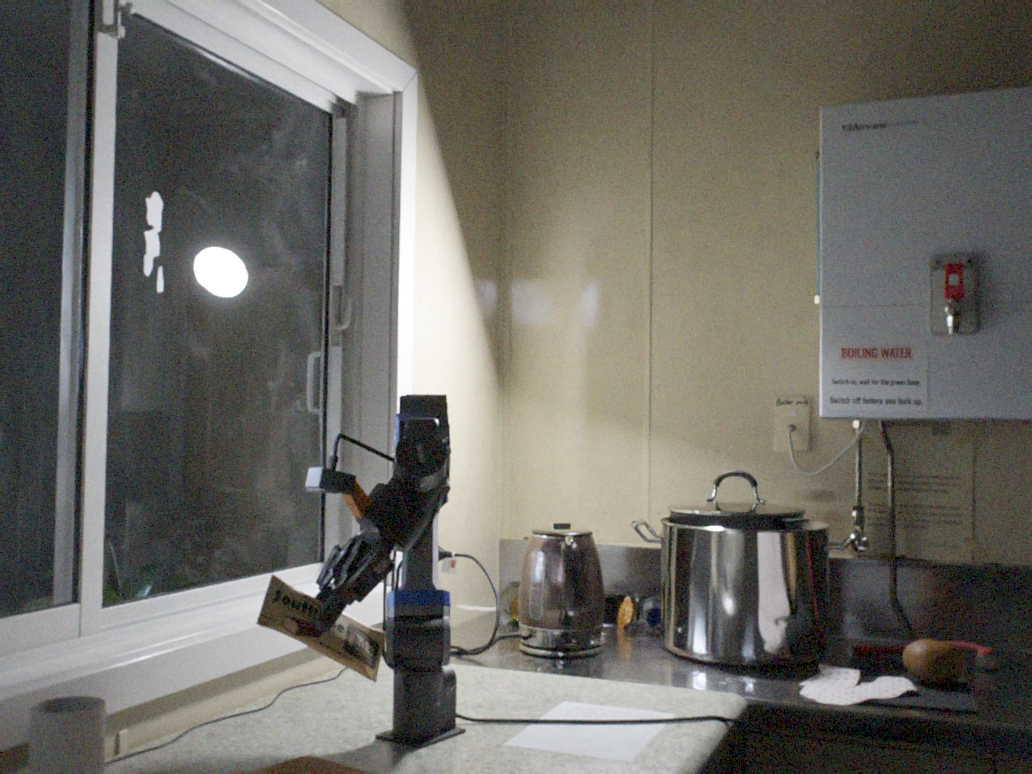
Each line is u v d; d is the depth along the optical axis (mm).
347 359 1972
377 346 1963
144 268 1500
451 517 2205
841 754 1607
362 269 1977
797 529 1950
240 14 1594
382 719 1478
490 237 2399
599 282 2383
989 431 2076
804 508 2199
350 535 1954
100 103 1375
